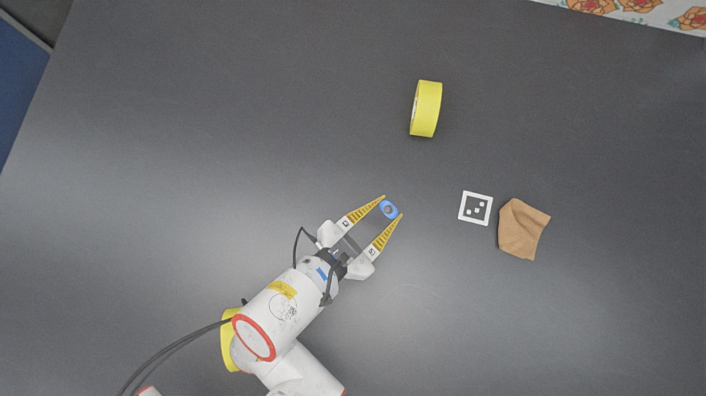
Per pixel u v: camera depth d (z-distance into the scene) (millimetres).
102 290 991
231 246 1008
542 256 999
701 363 950
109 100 1083
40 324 977
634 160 1042
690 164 1039
